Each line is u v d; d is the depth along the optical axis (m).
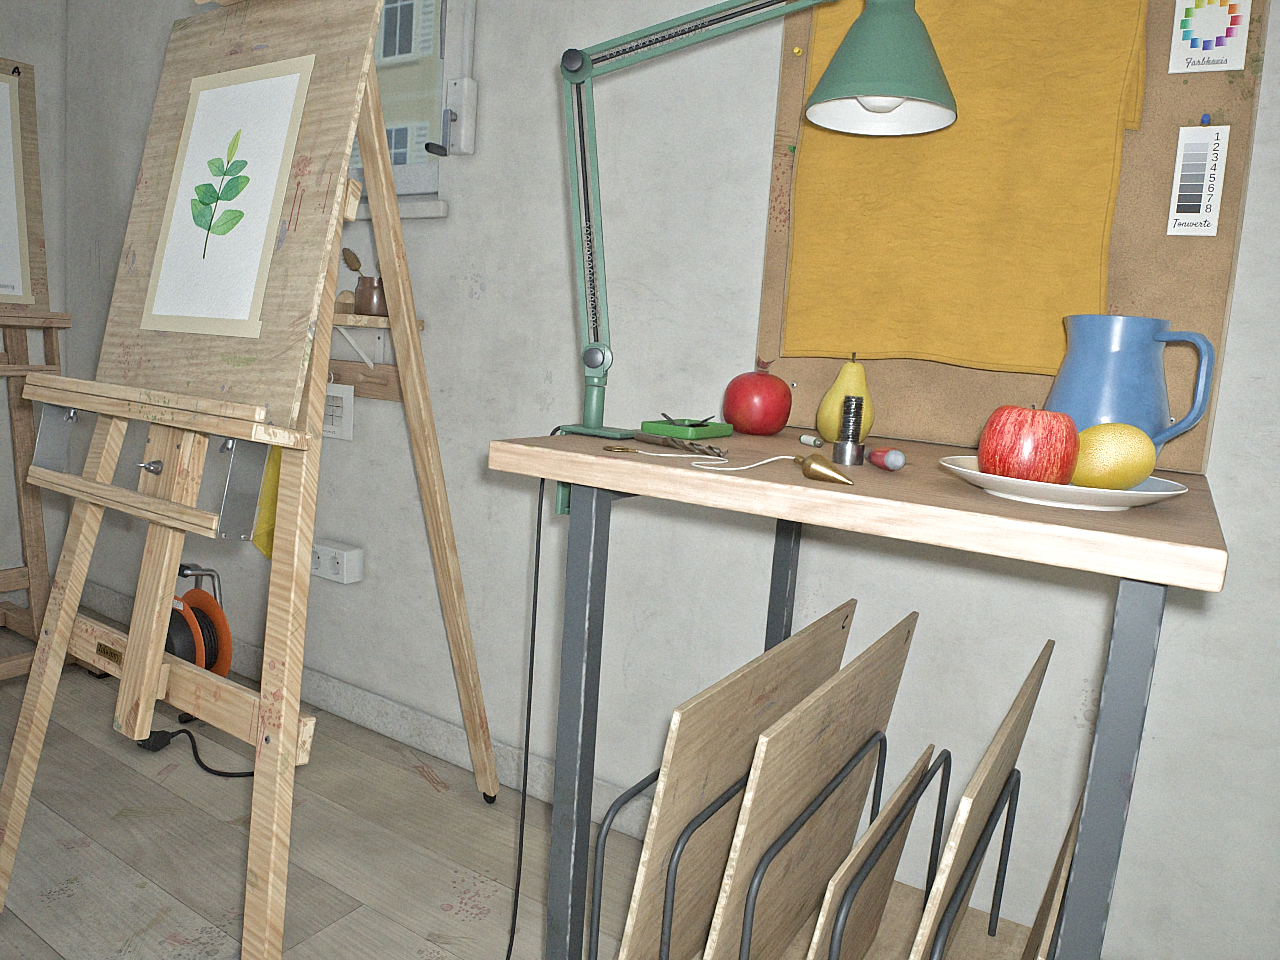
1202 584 0.541
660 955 0.880
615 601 1.511
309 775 1.647
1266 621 1.019
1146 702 0.599
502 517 1.628
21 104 1.962
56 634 1.122
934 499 0.660
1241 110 0.935
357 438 1.816
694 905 0.993
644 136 1.401
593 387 0.939
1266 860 1.036
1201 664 1.059
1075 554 0.579
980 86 1.025
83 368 2.387
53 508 2.464
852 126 0.947
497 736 1.684
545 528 1.577
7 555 2.374
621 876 1.405
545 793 1.615
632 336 1.446
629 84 1.407
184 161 1.054
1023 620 1.166
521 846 1.056
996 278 1.037
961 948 1.095
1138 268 1.003
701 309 1.376
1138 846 1.112
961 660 1.213
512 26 1.519
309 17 0.964
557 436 0.911
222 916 1.227
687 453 0.842
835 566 1.298
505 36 1.528
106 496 0.953
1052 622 1.147
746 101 1.306
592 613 0.851
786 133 1.212
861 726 1.067
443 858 1.417
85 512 1.115
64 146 2.351
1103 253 0.975
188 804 1.510
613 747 1.541
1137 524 0.610
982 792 0.732
